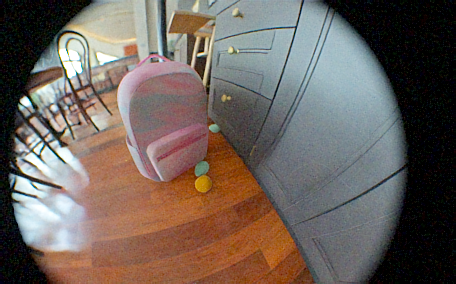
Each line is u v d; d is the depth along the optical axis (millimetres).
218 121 588
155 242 299
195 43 626
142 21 1471
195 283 223
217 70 424
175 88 246
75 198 322
